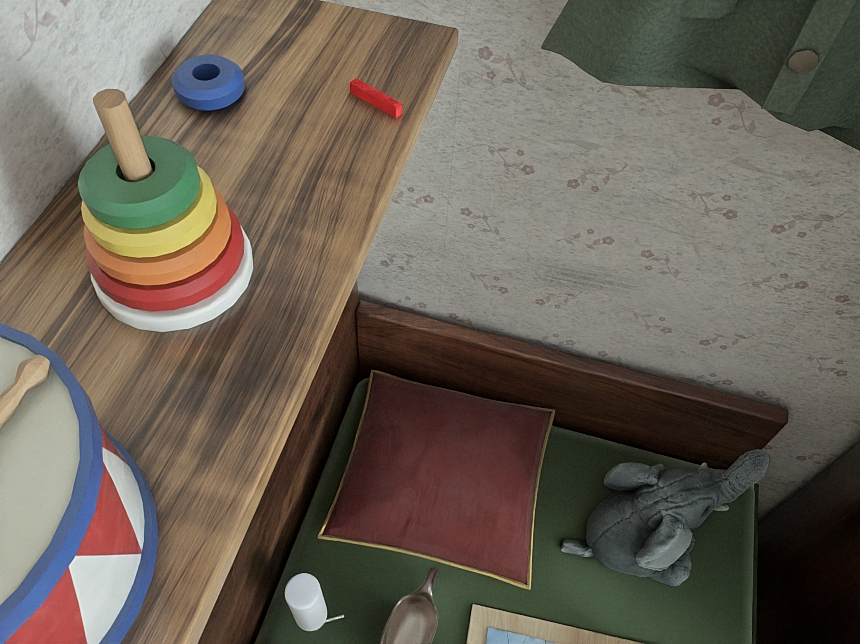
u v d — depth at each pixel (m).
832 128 0.701
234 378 0.433
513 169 0.979
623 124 0.875
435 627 1.057
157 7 0.575
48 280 0.469
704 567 1.219
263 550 1.087
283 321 0.458
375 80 0.596
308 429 1.168
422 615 1.118
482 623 1.149
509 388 1.333
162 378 0.431
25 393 0.313
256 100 0.576
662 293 1.091
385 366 1.395
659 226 0.988
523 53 0.837
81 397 0.310
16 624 0.267
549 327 1.235
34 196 0.493
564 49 0.709
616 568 1.166
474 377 1.336
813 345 1.091
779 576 1.385
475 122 0.934
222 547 0.377
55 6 0.469
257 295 0.468
